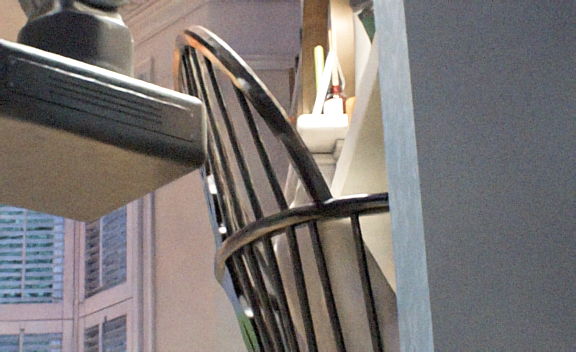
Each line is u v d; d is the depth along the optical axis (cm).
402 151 124.2
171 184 519.3
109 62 148.3
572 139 118.2
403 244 124.5
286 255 174.0
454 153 116.8
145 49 556.5
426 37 121.0
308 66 369.1
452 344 110.2
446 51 120.6
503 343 110.5
